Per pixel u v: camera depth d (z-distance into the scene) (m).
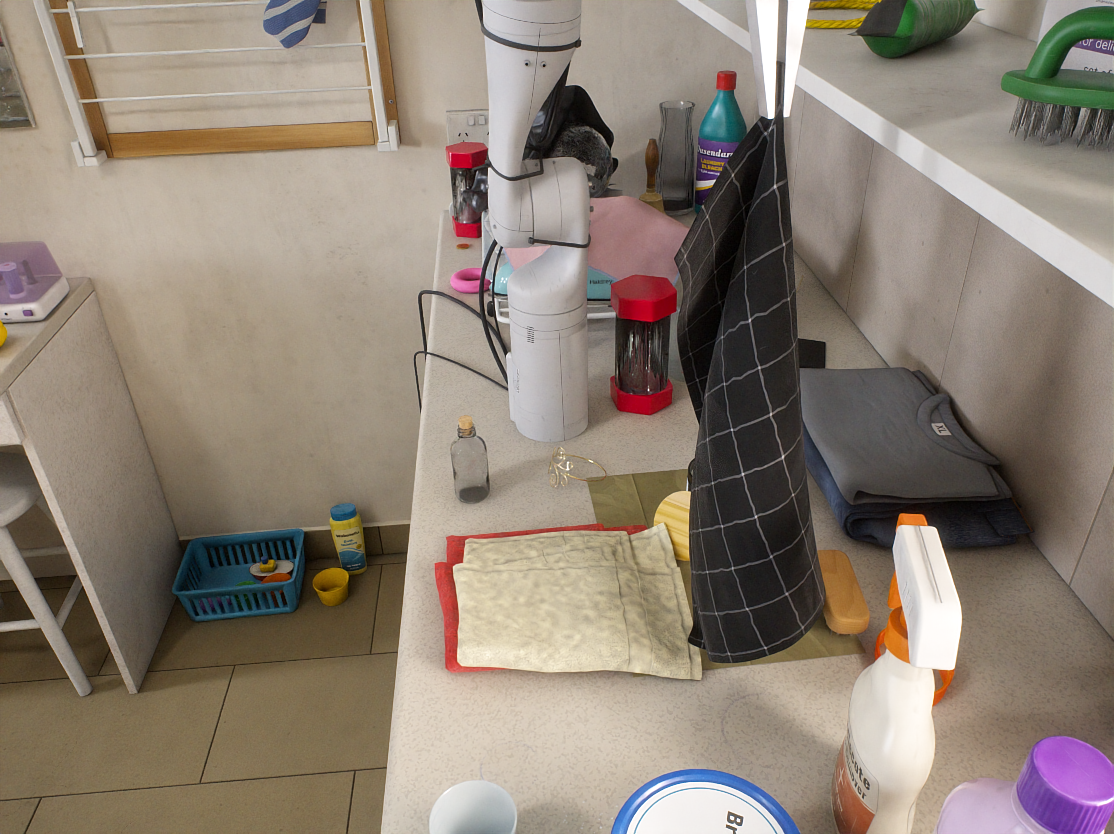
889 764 0.557
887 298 1.203
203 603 2.097
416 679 0.776
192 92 1.656
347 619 2.090
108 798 1.705
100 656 2.014
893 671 0.555
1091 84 0.536
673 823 0.541
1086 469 0.808
